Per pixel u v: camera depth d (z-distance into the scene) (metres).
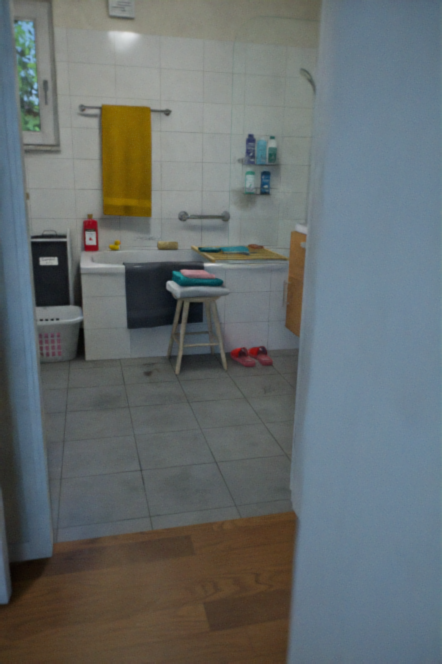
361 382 0.287
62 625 1.357
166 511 1.824
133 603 1.431
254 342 3.509
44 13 3.375
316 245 1.563
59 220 3.711
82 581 1.504
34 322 1.415
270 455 2.205
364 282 0.279
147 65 3.573
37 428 1.479
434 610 0.233
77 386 2.872
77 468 2.076
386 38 0.249
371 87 0.264
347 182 0.292
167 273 3.222
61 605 1.419
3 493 1.519
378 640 0.282
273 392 2.851
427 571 0.237
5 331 1.397
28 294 1.373
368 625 0.292
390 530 0.266
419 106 0.227
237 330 3.456
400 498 0.255
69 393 2.779
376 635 0.284
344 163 0.295
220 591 1.479
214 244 4.019
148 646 1.302
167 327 3.338
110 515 1.796
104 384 2.908
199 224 3.950
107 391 2.815
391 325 0.256
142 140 3.605
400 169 0.243
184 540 1.683
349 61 0.284
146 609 1.413
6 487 1.517
